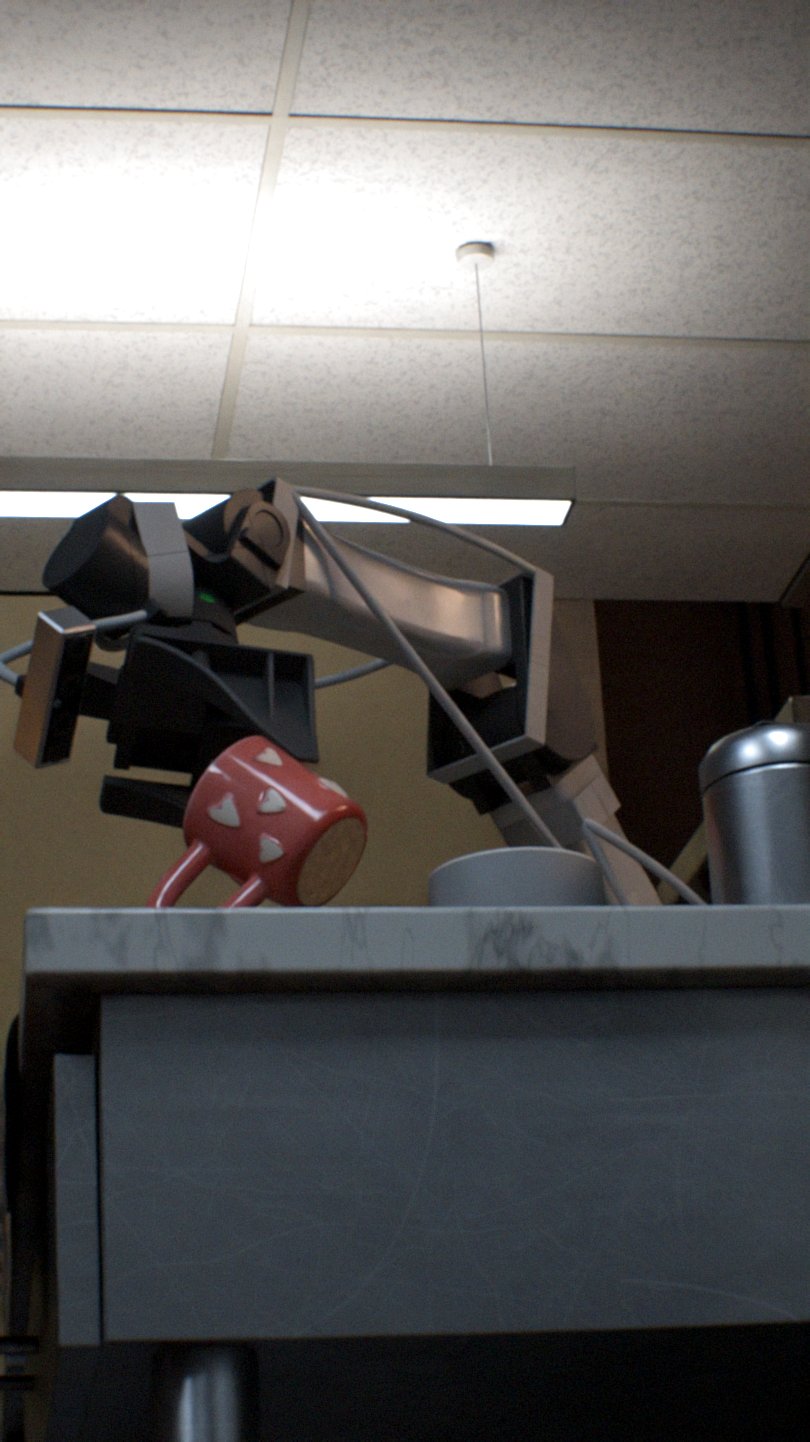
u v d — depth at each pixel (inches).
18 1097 49.31
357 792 213.63
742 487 205.05
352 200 166.64
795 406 193.62
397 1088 43.09
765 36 152.73
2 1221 48.12
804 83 157.14
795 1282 42.74
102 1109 42.32
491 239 171.55
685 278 176.99
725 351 185.89
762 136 161.83
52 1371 44.71
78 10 147.51
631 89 157.02
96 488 160.71
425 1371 49.61
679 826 345.32
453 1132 42.94
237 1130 42.48
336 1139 42.64
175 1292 41.36
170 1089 42.58
